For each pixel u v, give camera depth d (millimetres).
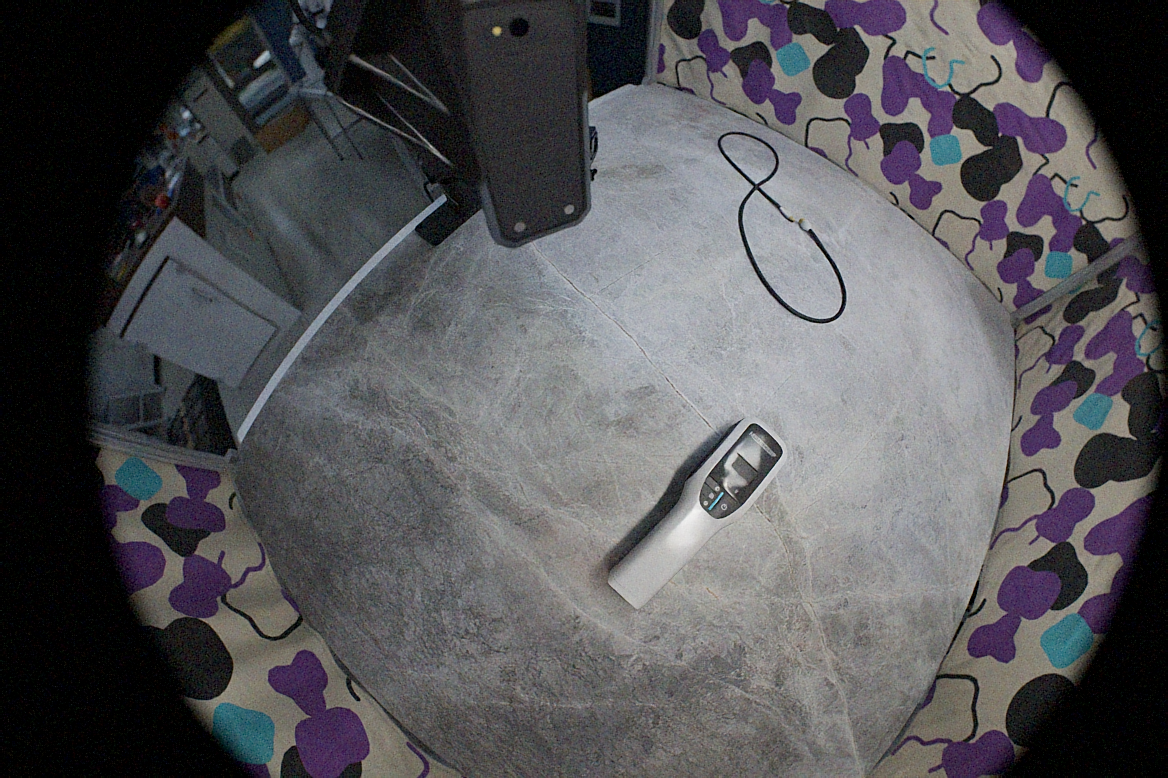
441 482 337
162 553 126
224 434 1006
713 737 249
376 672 254
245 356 1050
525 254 436
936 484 345
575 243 443
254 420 343
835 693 261
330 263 1397
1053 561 187
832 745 233
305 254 1429
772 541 326
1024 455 326
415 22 61
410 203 1526
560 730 251
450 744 231
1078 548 158
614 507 336
